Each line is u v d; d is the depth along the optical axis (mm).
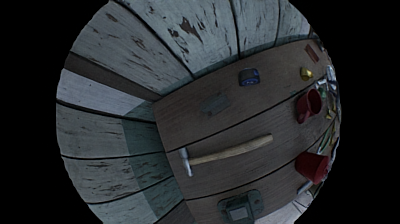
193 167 448
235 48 395
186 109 485
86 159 284
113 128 471
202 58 398
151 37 246
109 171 353
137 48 257
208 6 207
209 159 415
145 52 282
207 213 403
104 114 454
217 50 381
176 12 203
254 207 345
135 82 372
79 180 182
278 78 399
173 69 400
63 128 192
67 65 118
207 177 428
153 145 702
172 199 604
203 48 352
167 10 189
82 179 203
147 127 721
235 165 407
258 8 220
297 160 324
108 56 227
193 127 468
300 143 343
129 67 303
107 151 390
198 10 214
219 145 433
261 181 370
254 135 404
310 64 350
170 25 234
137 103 506
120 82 322
